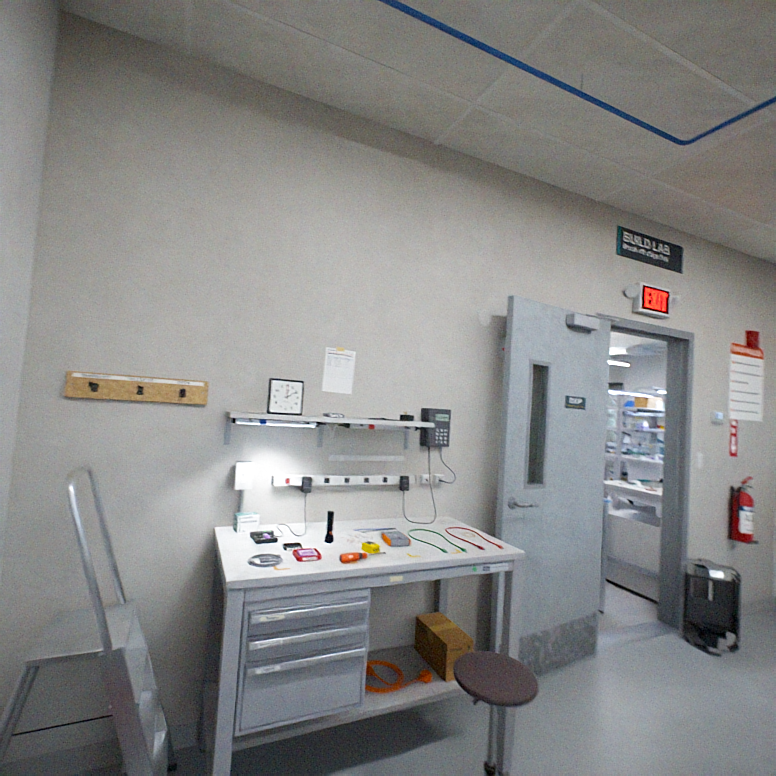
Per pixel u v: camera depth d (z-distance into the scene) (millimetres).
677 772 1862
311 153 2088
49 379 1654
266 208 1997
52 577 1647
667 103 1967
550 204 2713
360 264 2183
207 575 1870
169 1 1619
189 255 1861
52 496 1652
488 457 2487
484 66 1826
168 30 1749
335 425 2116
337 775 1734
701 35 1615
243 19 1676
